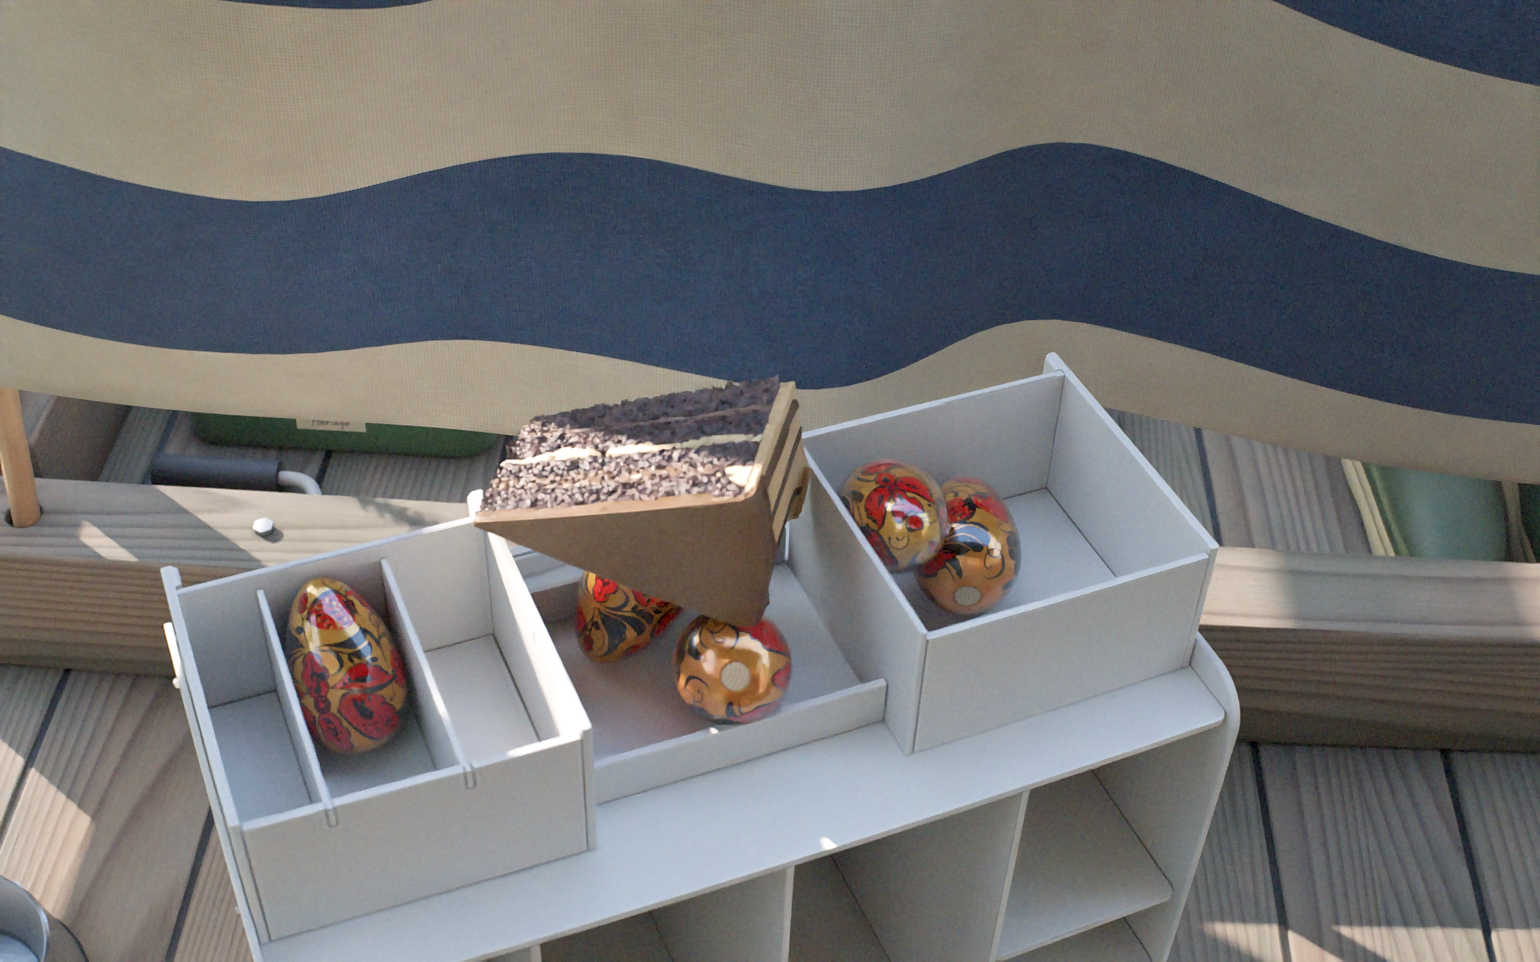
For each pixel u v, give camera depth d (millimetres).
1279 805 1375
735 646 831
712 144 1110
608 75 1102
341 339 1212
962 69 1081
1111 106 1138
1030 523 985
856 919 1111
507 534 831
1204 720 891
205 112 1057
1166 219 1183
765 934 881
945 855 969
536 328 1217
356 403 1258
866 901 1105
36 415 1464
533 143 1132
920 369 1224
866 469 887
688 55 1085
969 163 1134
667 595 833
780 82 1071
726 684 829
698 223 1143
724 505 798
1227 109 1104
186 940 1245
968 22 1061
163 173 1097
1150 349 1260
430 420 1266
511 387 1245
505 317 1216
